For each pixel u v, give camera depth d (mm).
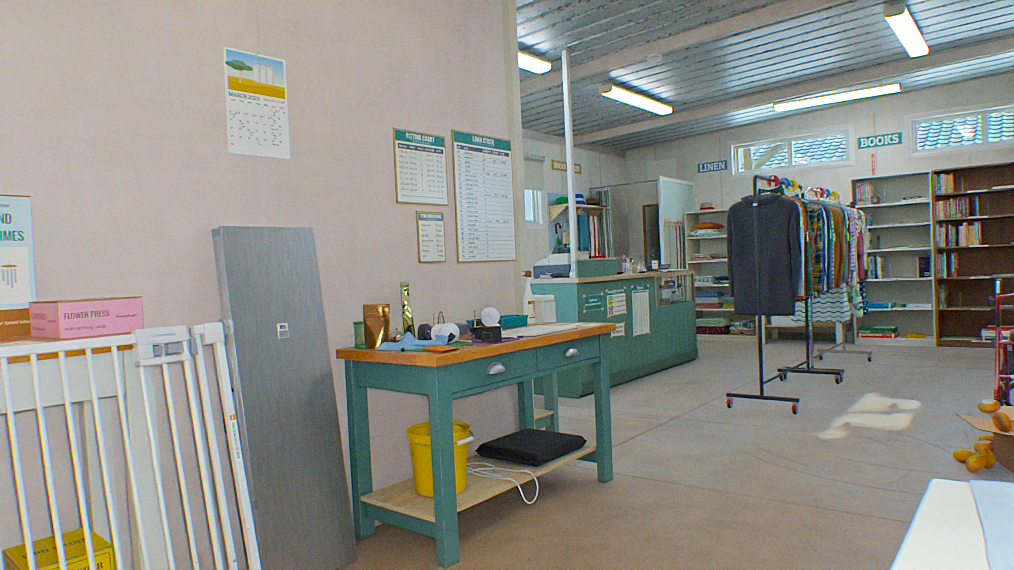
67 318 1558
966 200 6622
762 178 4450
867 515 2541
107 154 1936
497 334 2501
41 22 1801
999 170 6636
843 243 5241
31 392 1461
